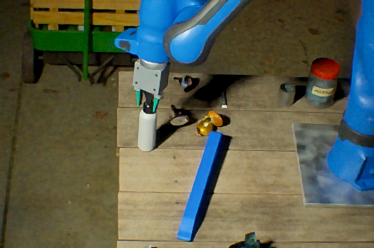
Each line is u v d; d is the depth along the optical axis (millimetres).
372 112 2047
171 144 2237
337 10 4199
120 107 2331
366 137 2090
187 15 1916
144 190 2114
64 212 3126
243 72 3792
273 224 2066
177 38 1877
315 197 2124
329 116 2366
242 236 2031
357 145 2116
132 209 2065
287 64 3859
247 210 2092
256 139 2276
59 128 3443
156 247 1941
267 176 2181
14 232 3037
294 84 2454
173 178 2150
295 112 2367
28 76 3525
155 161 2188
